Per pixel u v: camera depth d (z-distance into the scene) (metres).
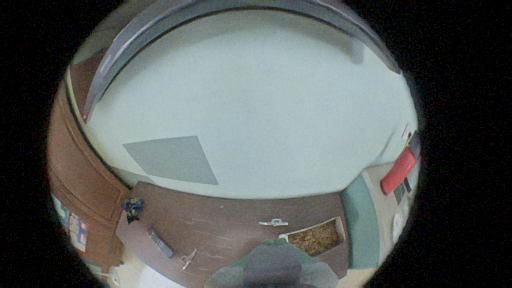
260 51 0.091
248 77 0.120
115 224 0.474
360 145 0.146
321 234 0.203
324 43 0.053
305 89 0.114
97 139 0.297
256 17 0.054
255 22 0.060
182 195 0.438
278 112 0.149
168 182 0.411
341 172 0.228
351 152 0.169
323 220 0.260
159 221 0.338
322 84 0.100
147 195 0.439
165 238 0.282
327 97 0.110
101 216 0.337
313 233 0.221
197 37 0.079
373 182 0.137
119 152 0.323
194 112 0.167
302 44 0.068
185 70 0.116
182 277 0.163
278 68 0.103
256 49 0.090
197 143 0.218
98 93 0.056
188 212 0.376
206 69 0.115
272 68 0.105
